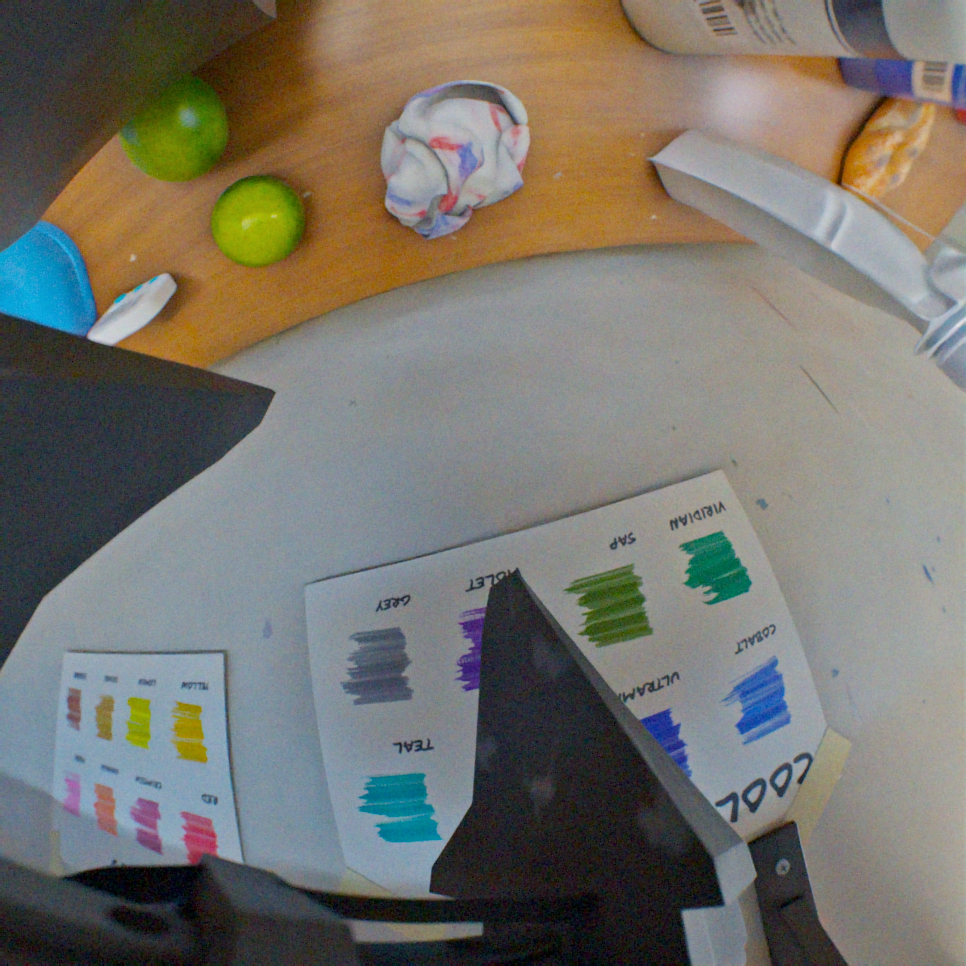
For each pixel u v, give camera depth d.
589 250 0.261
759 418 0.154
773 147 0.132
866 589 0.099
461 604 0.138
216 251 0.167
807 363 0.165
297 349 0.258
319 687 0.130
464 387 0.198
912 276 0.061
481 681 0.074
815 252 0.095
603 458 0.160
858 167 0.117
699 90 0.109
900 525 0.105
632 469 0.155
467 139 0.118
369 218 0.181
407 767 0.110
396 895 0.083
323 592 0.150
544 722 0.056
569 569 0.136
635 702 0.108
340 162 0.144
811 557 0.115
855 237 0.075
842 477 0.126
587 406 0.177
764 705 0.093
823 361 0.163
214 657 0.142
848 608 0.099
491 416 0.184
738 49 0.062
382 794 0.106
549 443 0.170
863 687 0.081
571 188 0.179
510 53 0.100
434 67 0.104
